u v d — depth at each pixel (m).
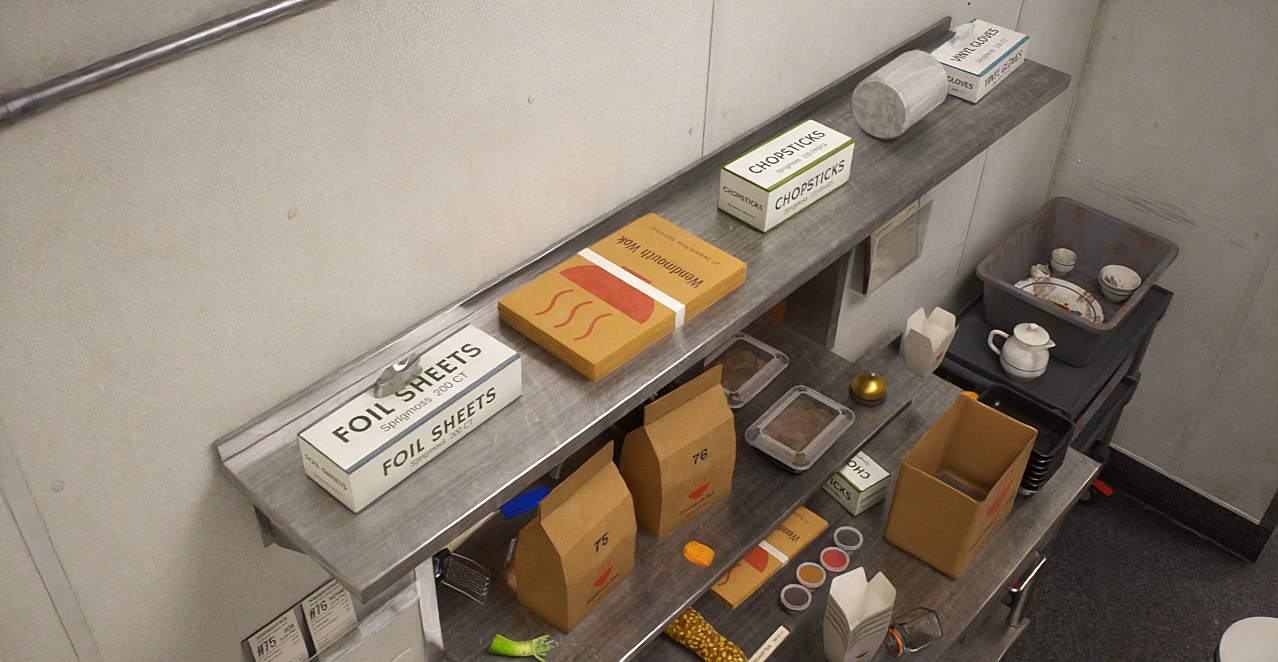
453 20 1.479
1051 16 2.996
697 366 2.428
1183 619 3.526
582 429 1.565
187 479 1.486
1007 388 2.803
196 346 1.403
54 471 1.325
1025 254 3.410
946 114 2.249
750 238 1.914
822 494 2.752
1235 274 3.326
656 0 1.764
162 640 1.580
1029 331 3.058
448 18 1.471
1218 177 3.234
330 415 1.468
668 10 1.797
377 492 1.453
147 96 1.206
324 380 1.585
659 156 1.954
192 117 1.258
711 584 2.287
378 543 1.406
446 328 1.722
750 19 1.974
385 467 1.444
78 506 1.373
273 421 1.540
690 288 1.752
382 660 2.008
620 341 1.655
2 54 1.071
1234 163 3.185
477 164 1.632
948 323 2.921
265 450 1.522
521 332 1.713
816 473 2.507
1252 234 3.238
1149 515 3.857
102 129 1.184
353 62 1.390
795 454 2.506
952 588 2.542
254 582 1.670
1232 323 3.396
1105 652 3.432
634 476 2.341
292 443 1.533
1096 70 3.347
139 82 1.192
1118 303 3.375
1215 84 3.124
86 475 1.362
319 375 1.584
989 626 3.214
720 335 1.735
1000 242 3.487
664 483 2.269
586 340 1.655
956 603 2.510
